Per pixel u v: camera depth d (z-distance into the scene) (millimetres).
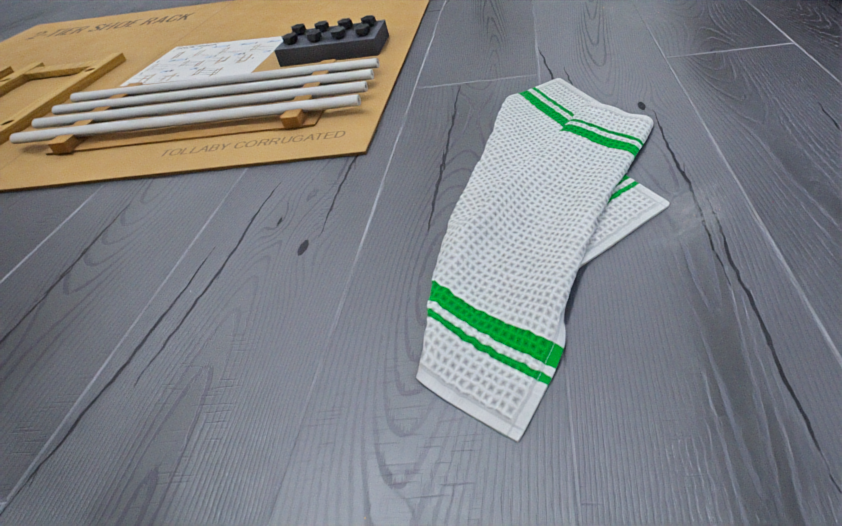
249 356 429
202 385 411
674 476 318
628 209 517
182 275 520
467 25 1011
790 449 323
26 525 340
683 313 413
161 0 1473
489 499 320
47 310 502
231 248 545
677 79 733
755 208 501
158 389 413
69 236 596
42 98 897
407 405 377
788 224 479
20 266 562
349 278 489
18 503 352
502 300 439
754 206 503
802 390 352
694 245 471
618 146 595
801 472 312
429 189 588
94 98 870
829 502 297
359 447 356
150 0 1489
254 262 523
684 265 453
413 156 649
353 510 324
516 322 417
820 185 517
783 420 337
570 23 955
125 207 632
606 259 470
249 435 372
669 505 306
